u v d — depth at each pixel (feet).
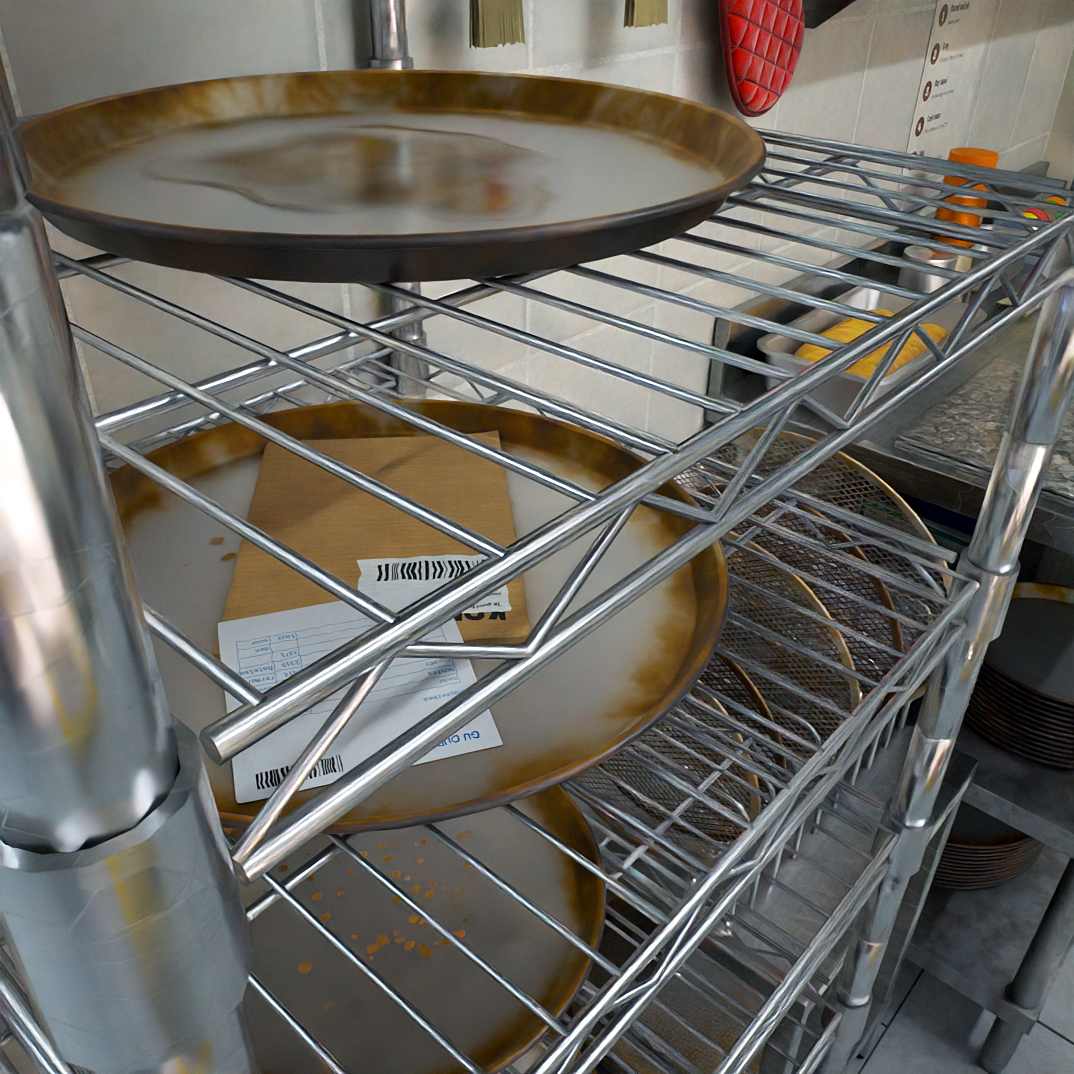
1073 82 5.970
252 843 0.541
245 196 1.294
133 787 0.417
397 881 1.978
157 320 2.126
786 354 3.859
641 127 1.645
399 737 0.622
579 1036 1.050
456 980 1.802
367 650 0.550
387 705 1.446
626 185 1.369
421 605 0.581
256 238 0.960
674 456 0.737
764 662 3.921
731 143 1.433
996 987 4.486
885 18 4.037
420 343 2.584
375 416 2.157
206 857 0.460
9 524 0.333
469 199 1.289
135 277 2.053
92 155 1.465
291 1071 1.660
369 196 1.293
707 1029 4.224
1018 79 5.409
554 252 1.048
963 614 1.793
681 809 2.163
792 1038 3.018
